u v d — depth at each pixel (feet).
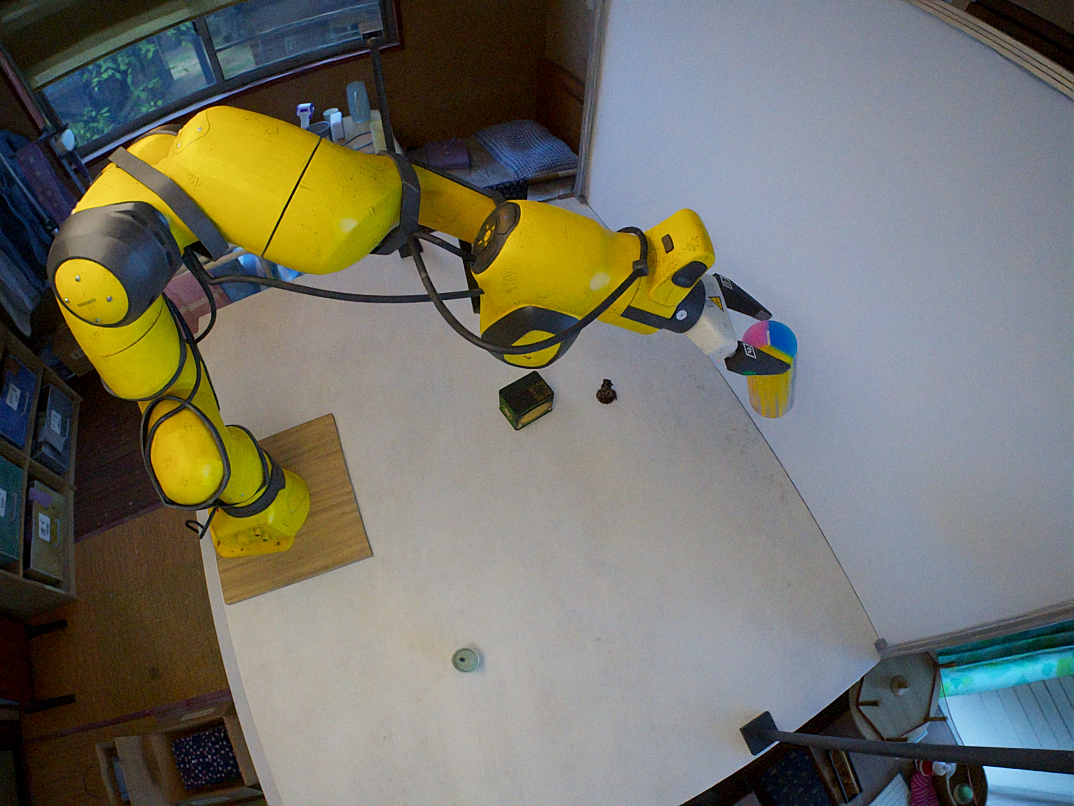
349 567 2.665
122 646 4.554
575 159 6.976
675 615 2.572
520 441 3.110
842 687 2.290
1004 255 1.217
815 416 2.606
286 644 2.404
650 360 3.453
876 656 2.368
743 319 2.962
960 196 1.305
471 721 2.260
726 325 1.530
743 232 2.647
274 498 2.431
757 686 2.339
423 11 5.767
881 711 3.310
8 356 4.700
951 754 0.903
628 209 3.751
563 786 2.083
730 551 2.761
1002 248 1.215
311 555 2.636
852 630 2.470
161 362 1.425
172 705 4.281
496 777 2.103
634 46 2.731
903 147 1.452
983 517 1.594
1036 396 1.241
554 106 7.351
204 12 4.311
